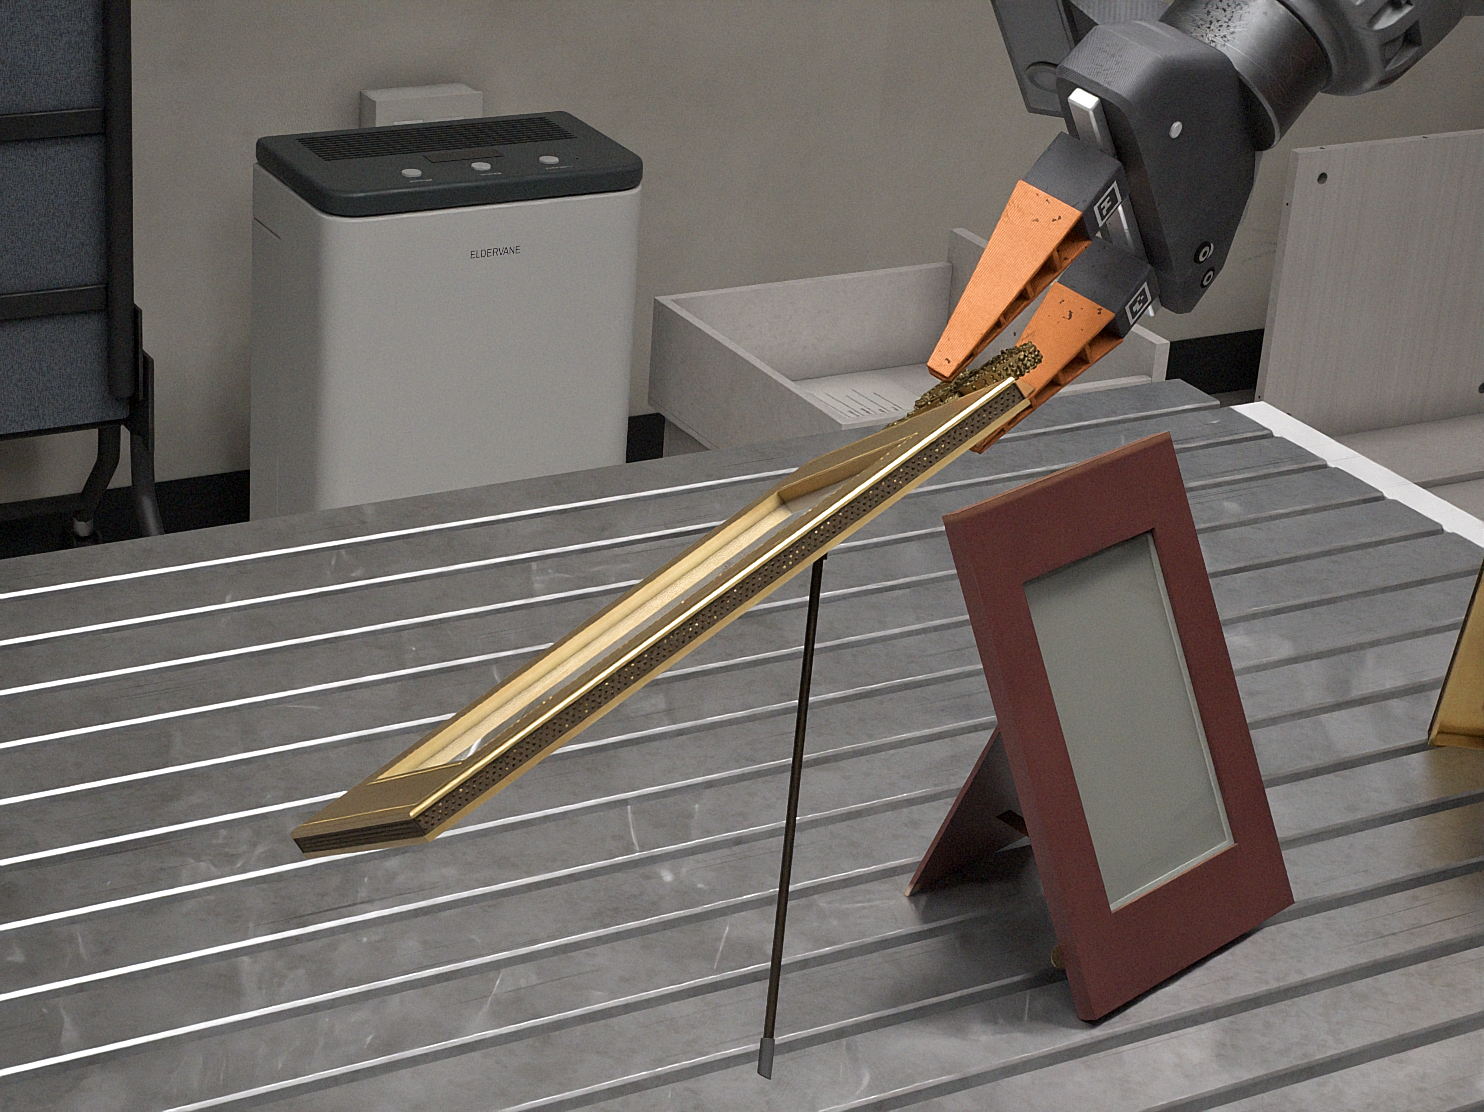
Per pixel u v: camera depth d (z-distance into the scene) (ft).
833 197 11.930
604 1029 4.196
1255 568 5.770
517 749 2.981
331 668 5.111
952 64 11.962
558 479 5.888
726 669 5.235
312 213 9.508
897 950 4.432
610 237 9.895
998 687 4.245
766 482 5.944
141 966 4.264
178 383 10.887
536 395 9.987
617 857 4.616
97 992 4.193
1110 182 3.411
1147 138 3.390
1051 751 4.284
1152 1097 4.138
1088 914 4.294
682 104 11.447
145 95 10.423
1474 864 4.794
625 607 3.542
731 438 10.159
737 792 4.823
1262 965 4.463
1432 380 12.909
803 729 3.377
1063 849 4.276
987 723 5.111
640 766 4.878
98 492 10.520
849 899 4.552
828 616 5.422
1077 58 3.380
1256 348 13.276
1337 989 4.418
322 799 4.721
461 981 4.280
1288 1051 4.263
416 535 5.640
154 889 4.444
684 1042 4.181
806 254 11.970
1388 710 5.238
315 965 4.291
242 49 10.528
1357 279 12.487
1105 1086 4.154
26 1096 3.965
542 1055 4.130
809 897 4.549
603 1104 4.037
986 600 4.232
